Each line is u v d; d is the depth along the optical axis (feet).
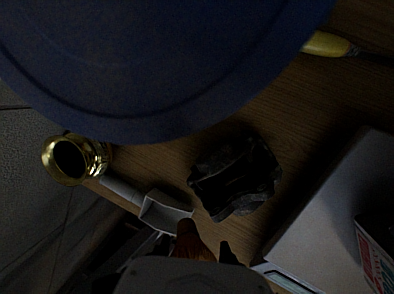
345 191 0.864
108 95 0.444
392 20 0.860
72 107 0.470
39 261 2.278
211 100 0.381
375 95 0.945
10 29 0.462
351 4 0.879
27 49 0.465
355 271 0.952
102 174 1.294
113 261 2.388
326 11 0.303
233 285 0.388
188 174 1.314
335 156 0.952
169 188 1.382
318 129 1.044
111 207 3.779
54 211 2.078
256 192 0.897
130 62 0.406
